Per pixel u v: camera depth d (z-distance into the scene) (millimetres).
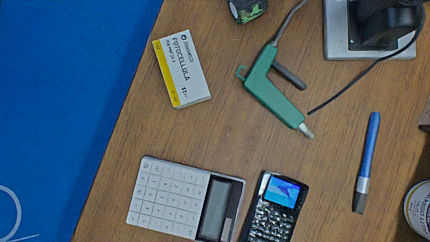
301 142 391
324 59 396
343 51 381
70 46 1304
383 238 385
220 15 398
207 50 396
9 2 1312
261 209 368
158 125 391
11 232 1262
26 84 1296
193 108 392
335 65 395
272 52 371
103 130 1288
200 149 390
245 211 386
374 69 395
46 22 1309
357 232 386
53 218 1271
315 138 391
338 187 388
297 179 388
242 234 385
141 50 1305
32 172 1279
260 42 396
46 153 1283
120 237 384
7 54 1302
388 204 387
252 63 395
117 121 391
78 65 1301
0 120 1289
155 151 389
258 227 370
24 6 1312
